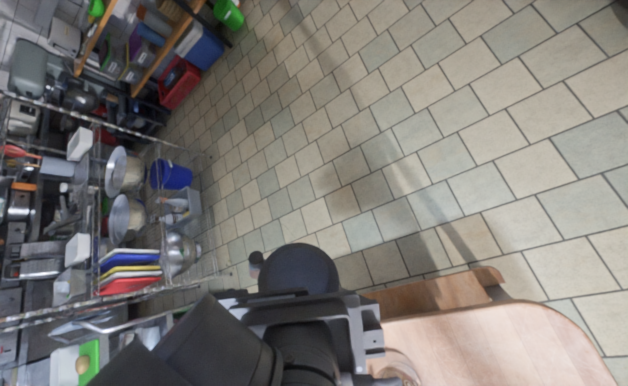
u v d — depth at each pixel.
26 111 2.453
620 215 0.827
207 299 0.099
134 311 2.720
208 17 2.399
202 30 2.133
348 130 1.466
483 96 1.095
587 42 0.926
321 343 0.145
